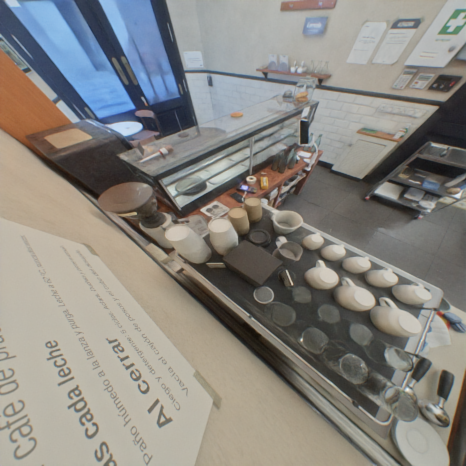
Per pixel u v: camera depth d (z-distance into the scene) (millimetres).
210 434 136
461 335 711
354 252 542
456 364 656
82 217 470
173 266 791
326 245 562
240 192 1395
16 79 872
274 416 235
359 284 480
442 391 587
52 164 1151
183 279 755
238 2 1898
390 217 2124
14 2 1564
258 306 453
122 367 131
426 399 597
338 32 1624
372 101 1856
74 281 185
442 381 602
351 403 341
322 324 422
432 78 1499
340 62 1772
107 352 134
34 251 183
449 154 1585
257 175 1531
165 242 993
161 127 3242
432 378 634
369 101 1868
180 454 105
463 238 1902
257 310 447
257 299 456
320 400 525
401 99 1706
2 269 134
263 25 1920
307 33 1733
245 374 295
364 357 380
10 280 130
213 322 457
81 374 106
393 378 361
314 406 400
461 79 1415
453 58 1364
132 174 1169
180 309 360
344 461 264
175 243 365
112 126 2521
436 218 2090
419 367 625
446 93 1516
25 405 78
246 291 478
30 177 459
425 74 1495
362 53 1633
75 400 92
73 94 2189
